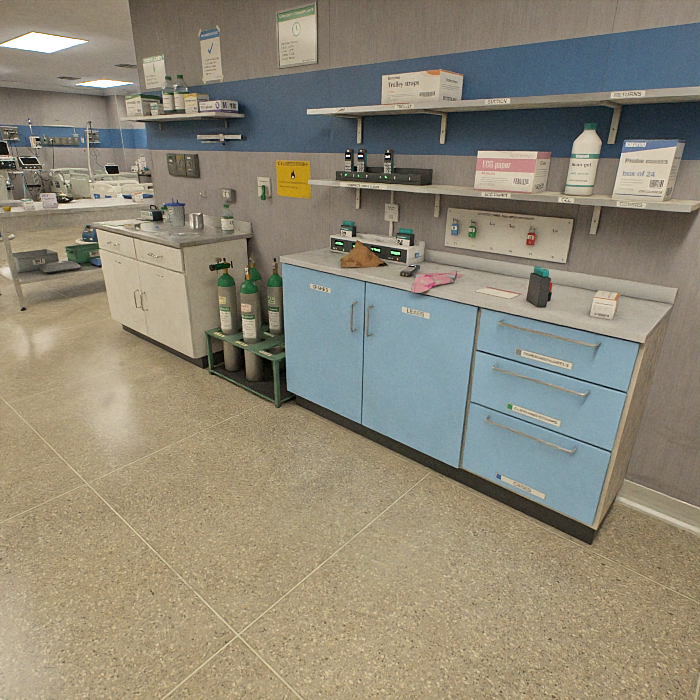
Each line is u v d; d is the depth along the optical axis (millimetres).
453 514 2034
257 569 1753
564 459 1791
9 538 1874
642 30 1648
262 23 2748
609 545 1885
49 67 7811
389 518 2006
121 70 8003
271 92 2850
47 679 1380
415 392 2175
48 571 1731
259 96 2924
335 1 2399
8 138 9718
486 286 2001
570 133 1879
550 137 1929
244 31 2857
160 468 2298
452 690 1368
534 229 2035
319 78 2593
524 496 1973
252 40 2835
